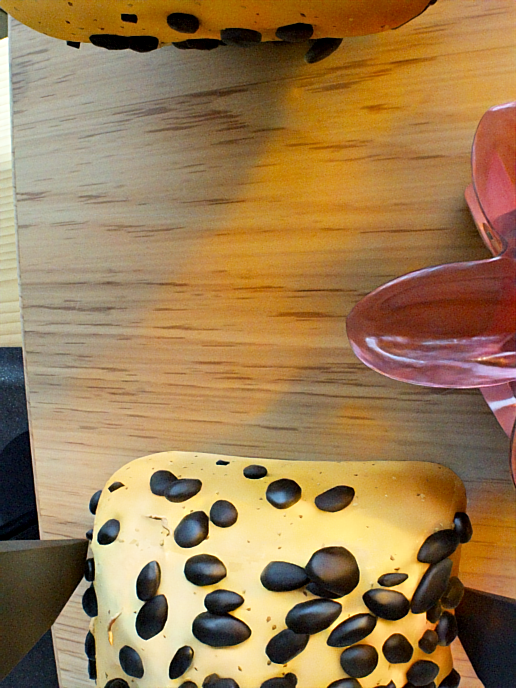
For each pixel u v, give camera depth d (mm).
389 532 83
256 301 118
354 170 109
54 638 149
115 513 97
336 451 116
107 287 130
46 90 130
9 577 73
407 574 78
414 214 106
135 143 124
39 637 84
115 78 124
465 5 99
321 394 116
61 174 131
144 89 122
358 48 106
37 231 135
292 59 110
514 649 81
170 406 128
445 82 102
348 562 77
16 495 1078
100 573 92
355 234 110
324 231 112
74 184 130
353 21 76
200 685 77
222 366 123
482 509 108
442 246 105
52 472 142
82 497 139
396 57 104
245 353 121
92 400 135
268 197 115
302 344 116
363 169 108
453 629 84
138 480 105
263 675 74
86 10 79
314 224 113
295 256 115
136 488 102
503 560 107
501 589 108
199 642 78
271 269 117
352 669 73
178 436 128
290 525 87
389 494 92
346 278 112
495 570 108
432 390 109
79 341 134
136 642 82
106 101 125
